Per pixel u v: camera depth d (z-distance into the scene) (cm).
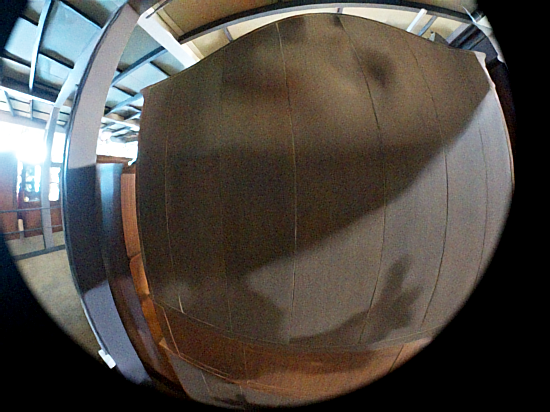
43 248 100.4
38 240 108.1
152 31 95.1
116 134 508.7
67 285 72.3
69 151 40.2
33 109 160.9
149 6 67.1
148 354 32.3
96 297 32.2
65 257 114.6
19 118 155.5
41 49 65.0
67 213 35.0
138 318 37.5
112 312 35.1
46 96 133.9
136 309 38.5
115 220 47.9
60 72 111.8
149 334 34.3
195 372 22.2
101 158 70.9
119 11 57.1
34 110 163.9
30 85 90.8
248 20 107.1
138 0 59.8
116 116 306.4
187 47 141.6
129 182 53.5
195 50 150.8
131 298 40.1
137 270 44.7
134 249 47.3
